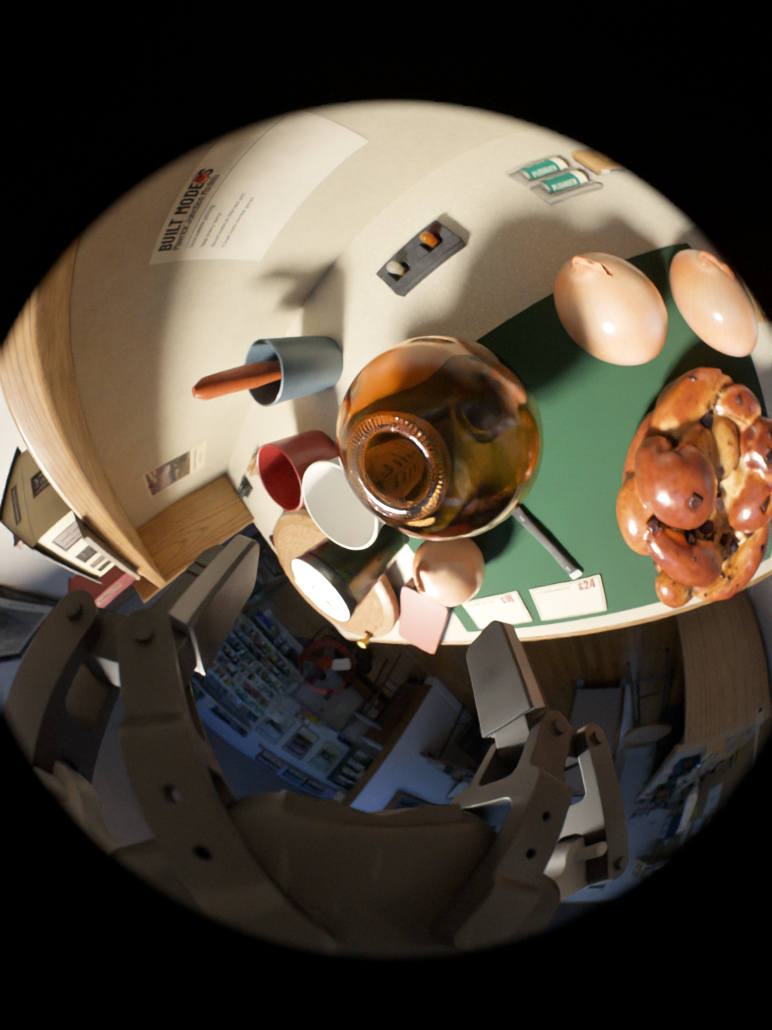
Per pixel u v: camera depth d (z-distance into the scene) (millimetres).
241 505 570
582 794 682
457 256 136
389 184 85
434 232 119
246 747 3622
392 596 394
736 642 348
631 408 134
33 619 146
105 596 260
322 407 303
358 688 3549
